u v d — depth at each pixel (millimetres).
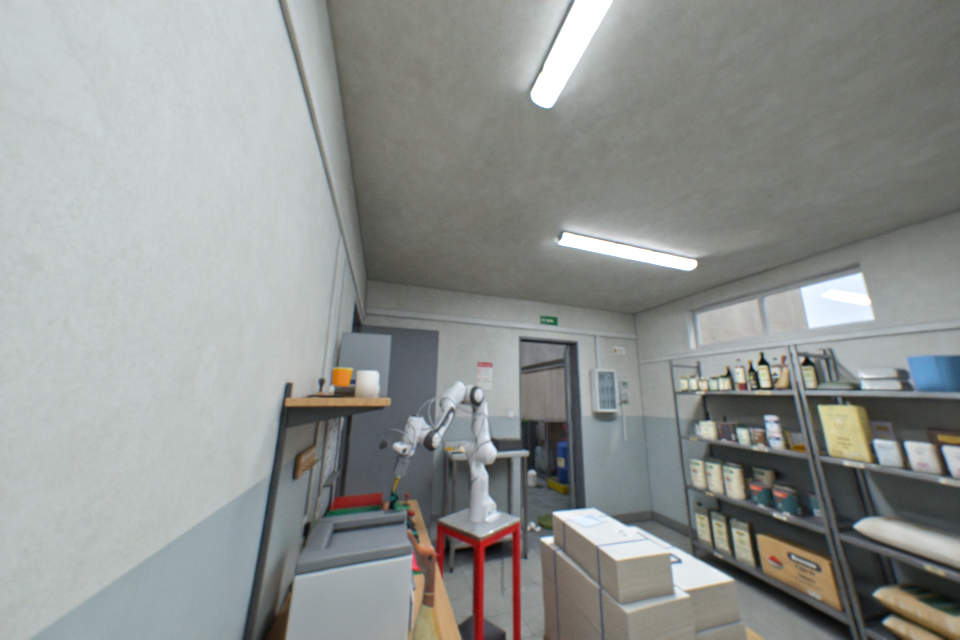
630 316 5075
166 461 476
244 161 625
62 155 311
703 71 1364
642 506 4478
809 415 2598
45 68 297
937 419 2390
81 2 324
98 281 349
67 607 364
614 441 4522
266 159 723
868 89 1475
